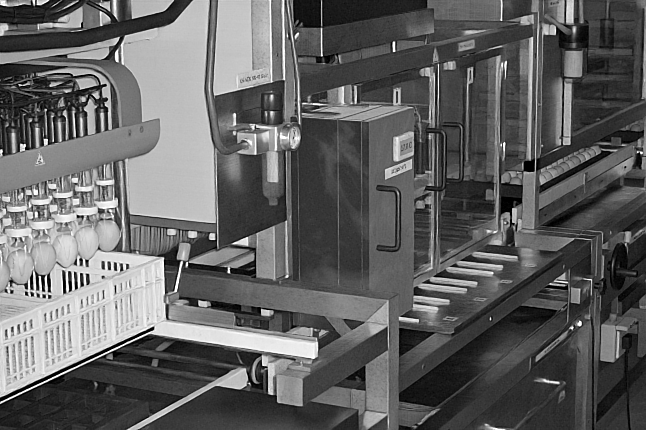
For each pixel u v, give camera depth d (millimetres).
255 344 2521
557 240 4155
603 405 4485
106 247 2539
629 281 4514
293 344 2485
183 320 2602
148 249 7831
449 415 3267
